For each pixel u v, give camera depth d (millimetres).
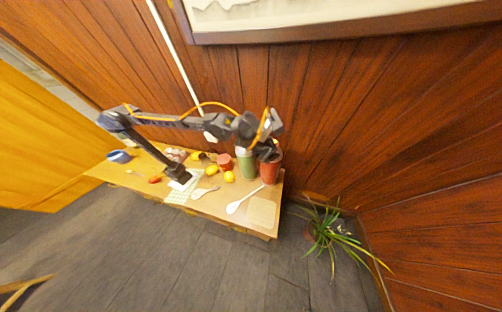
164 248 1203
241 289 990
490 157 467
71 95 1553
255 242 1202
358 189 841
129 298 996
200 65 509
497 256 482
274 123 282
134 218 1423
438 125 432
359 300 943
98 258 1185
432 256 632
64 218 1471
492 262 489
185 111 756
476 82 340
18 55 1276
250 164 651
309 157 738
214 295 976
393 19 271
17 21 631
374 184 759
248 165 652
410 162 569
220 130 304
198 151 1046
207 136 838
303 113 532
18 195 1303
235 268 1076
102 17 492
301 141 659
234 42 377
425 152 514
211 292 987
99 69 704
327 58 376
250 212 653
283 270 1057
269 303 938
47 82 1412
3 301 1052
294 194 1226
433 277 622
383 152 567
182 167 708
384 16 271
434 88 366
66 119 1411
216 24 368
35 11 565
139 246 1228
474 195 545
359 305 928
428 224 662
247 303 941
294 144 692
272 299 950
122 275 1090
